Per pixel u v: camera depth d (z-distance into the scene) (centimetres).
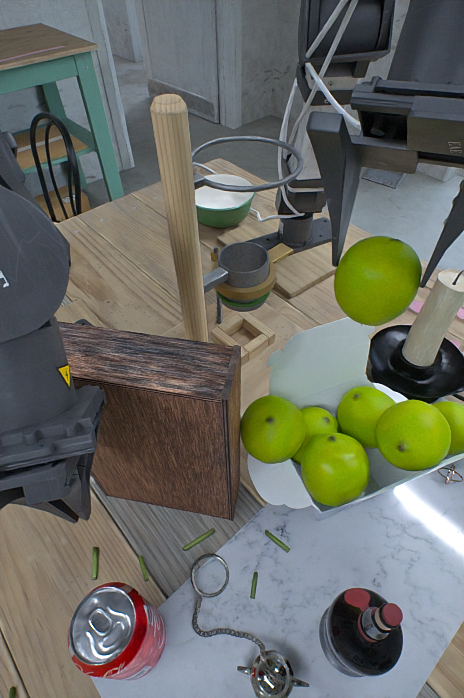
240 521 46.9
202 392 27.6
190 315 48.4
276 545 45.0
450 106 20.4
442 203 260.9
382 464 48.1
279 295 72.4
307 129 23.4
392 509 47.4
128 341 30.8
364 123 26.7
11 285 14.6
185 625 40.3
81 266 78.5
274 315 66.4
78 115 254.8
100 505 48.4
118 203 93.6
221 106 338.6
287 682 35.1
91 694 37.1
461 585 42.2
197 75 334.8
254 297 50.2
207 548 45.1
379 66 272.2
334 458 36.8
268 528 46.2
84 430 20.9
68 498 25.4
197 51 320.8
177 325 65.2
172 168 34.6
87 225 88.5
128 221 88.6
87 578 43.3
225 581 42.4
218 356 29.8
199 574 43.2
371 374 60.5
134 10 438.7
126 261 79.3
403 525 46.2
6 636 40.1
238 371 30.9
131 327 67.6
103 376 28.6
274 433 36.8
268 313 66.8
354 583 42.5
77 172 133.6
